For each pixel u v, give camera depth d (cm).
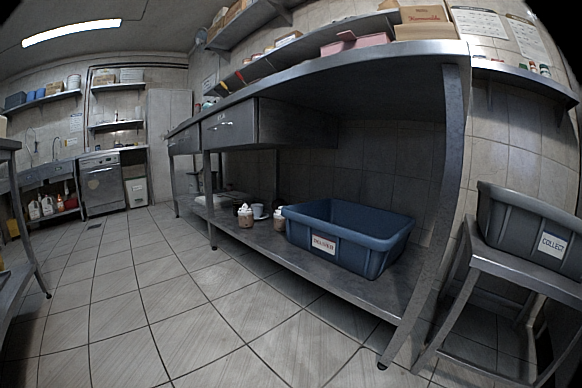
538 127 24.5
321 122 91.8
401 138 85.3
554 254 14.1
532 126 27.5
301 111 81.6
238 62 168.2
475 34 29.6
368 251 57.8
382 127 91.6
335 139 102.6
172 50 240.4
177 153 152.7
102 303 73.7
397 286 56.8
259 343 64.9
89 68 164.0
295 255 79.8
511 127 38.0
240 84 162.4
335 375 50.9
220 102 79.7
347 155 113.1
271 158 166.0
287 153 150.7
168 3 117.9
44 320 49.1
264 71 133.5
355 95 57.8
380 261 57.6
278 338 67.3
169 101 245.1
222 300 87.3
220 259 123.9
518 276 20.4
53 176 151.9
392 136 88.7
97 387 34.5
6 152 31.0
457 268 74.3
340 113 88.9
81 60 145.4
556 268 13.2
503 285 52.5
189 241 149.1
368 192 108.5
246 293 92.9
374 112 77.1
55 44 78.1
